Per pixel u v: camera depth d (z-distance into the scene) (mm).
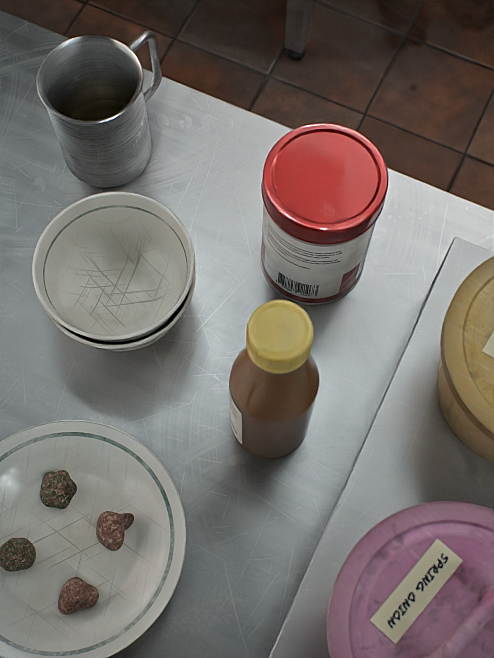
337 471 665
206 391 686
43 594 629
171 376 691
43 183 750
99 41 684
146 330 622
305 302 709
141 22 1831
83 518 648
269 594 634
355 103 1765
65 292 674
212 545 646
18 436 653
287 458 668
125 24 1828
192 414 680
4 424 676
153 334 684
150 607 613
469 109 1760
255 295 715
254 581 637
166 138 766
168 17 1835
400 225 738
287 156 613
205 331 704
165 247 683
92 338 634
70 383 688
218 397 685
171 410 681
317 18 1836
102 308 683
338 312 710
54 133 767
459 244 638
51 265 661
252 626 626
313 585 554
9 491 650
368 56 1804
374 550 476
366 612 465
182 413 680
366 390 687
